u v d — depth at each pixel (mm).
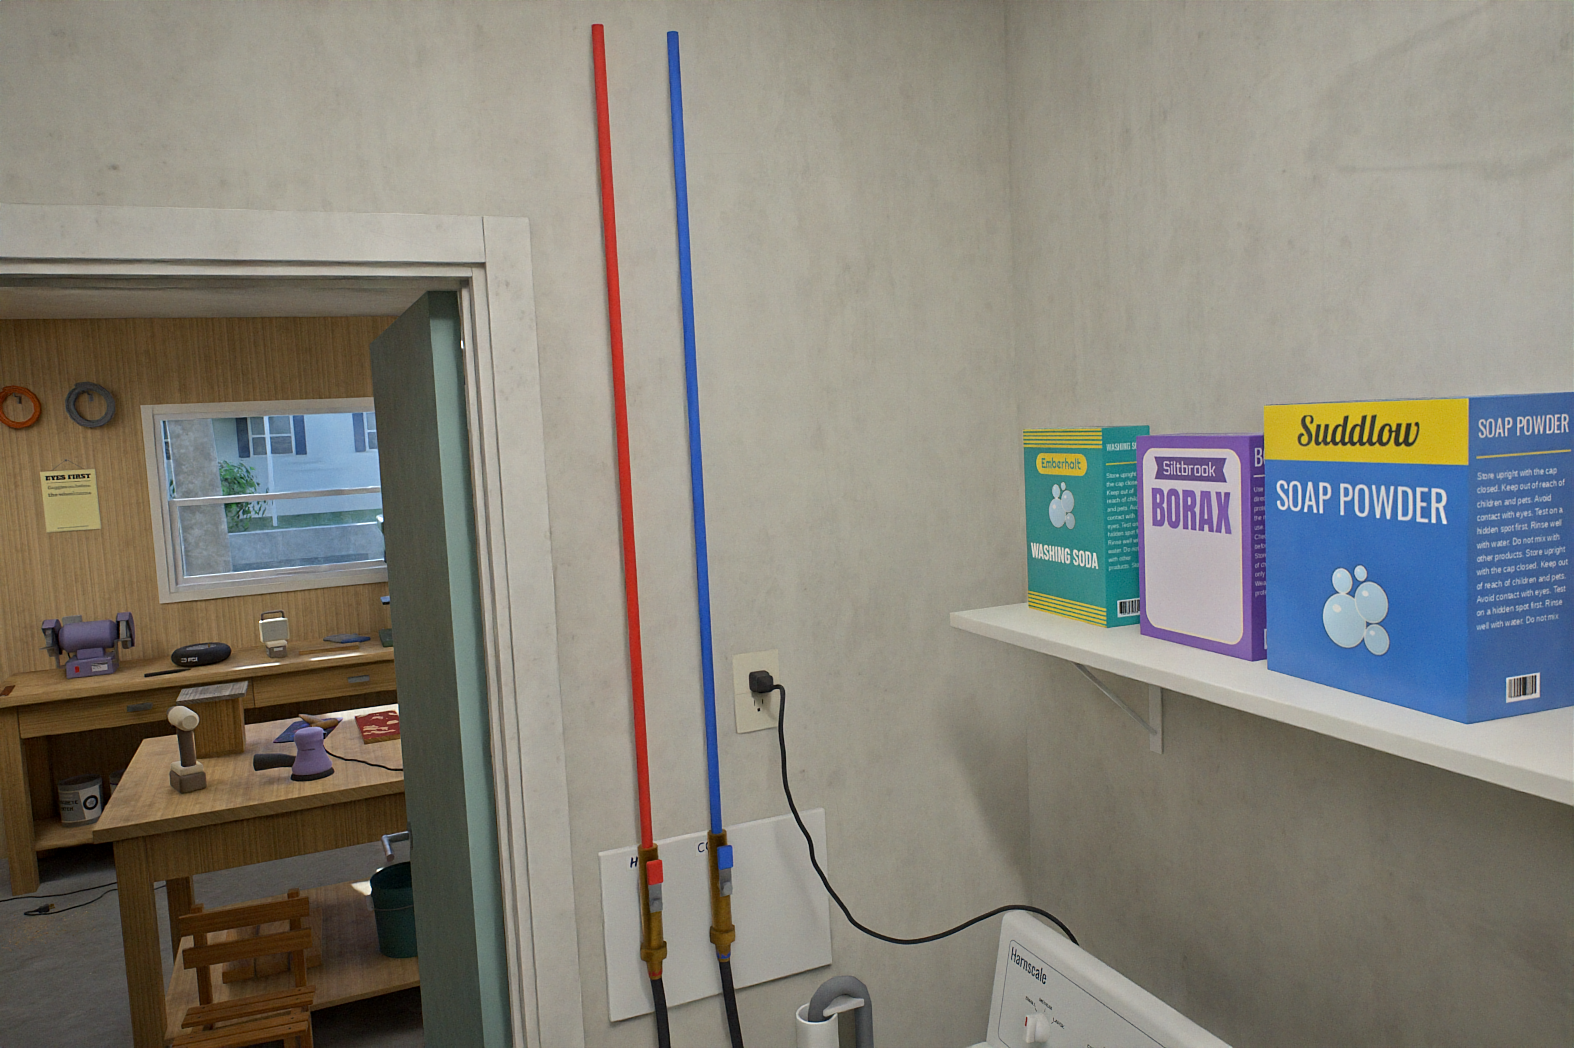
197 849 3125
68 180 1225
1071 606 1385
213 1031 2854
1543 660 900
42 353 5009
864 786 1673
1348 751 1222
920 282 1662
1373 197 1141
